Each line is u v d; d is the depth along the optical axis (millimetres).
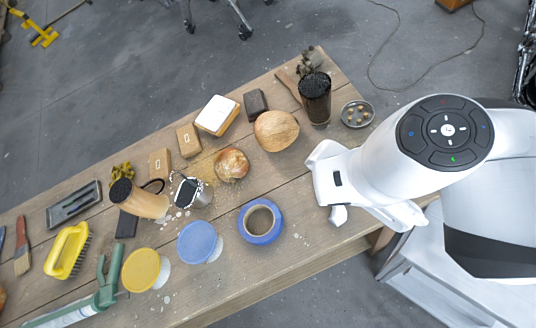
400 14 1937
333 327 1254
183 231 672
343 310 1271
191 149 820
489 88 1530
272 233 644
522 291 544
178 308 656
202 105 2094
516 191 239
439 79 1638
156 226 770
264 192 723
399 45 1825
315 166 378
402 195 278
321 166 374
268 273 633
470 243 256
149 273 650
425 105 229
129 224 779
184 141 841
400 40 1840
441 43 1742
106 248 785
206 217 739
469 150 213
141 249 681
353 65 1860
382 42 1875
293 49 2081
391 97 1676
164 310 663
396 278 1138
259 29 2290
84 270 774
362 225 621
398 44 1831
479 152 213
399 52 1801
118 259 735
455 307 1011
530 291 541
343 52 1933
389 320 1208
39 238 871
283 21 2250
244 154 753
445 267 596
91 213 856
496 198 246
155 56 2534
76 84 2699
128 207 677
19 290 807
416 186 247
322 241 630
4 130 2711
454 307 1021
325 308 1295
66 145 2340
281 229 666
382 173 265
